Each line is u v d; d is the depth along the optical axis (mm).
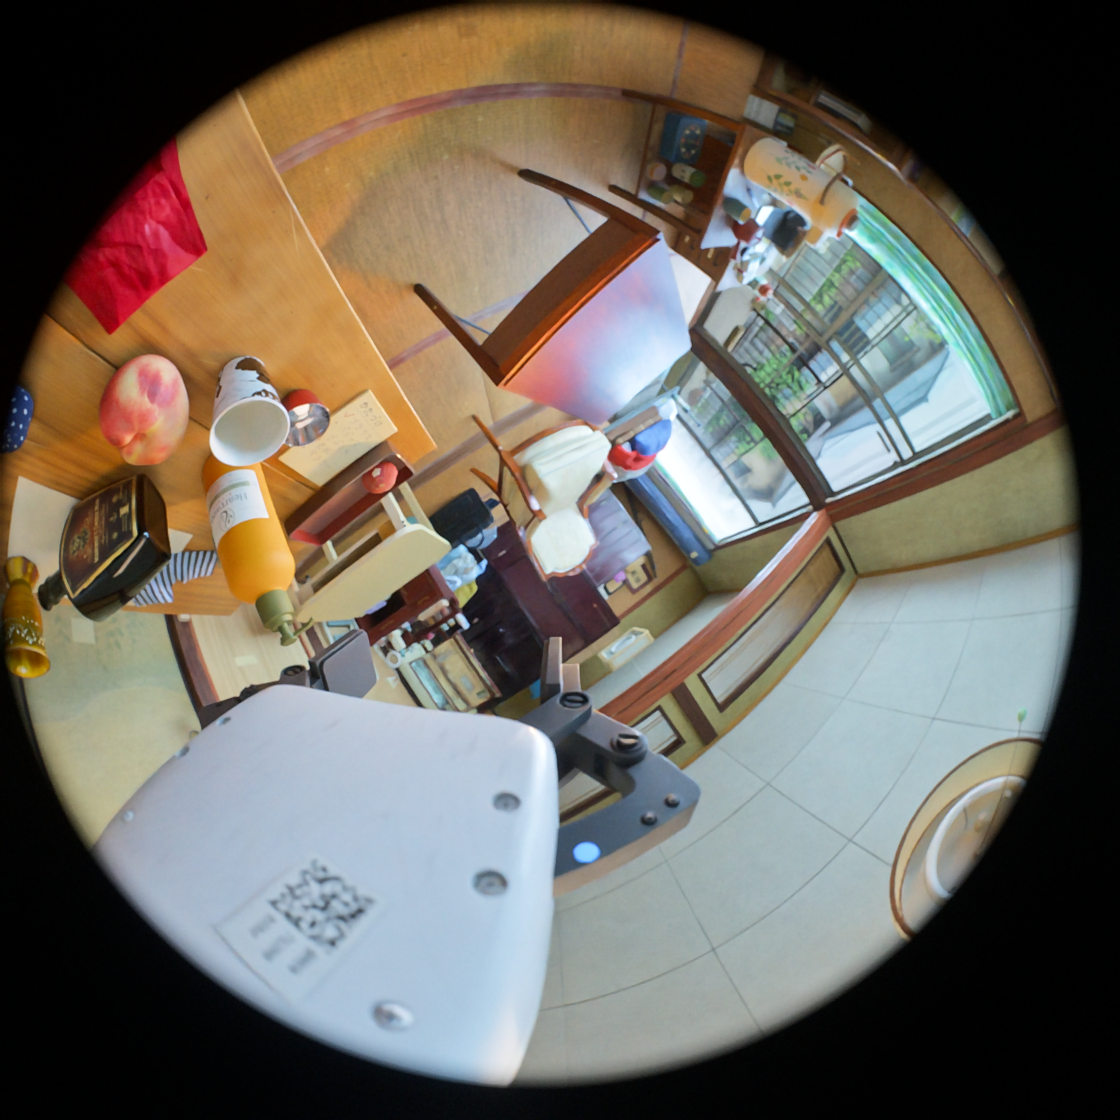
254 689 91
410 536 1304
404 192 494
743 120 356
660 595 4509
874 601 1440
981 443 498
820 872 431
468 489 2565
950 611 747
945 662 619
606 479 1994
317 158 265
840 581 1810
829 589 1804
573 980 472
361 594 1502
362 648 141
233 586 224
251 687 92
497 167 532
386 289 773
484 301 1055
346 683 124
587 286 588
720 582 4049
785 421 1988
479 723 75
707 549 3802
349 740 60
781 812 833
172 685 671
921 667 752
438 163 449
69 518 85
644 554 4354
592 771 84
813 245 427
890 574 1454
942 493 870
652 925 648
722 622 1763
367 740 62
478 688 2661
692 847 982
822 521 1864
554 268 622
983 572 599
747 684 1707
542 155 531
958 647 582
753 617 1783
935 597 914
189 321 122
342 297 221
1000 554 495
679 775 66
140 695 490
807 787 845
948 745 356
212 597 421
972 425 547
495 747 66
